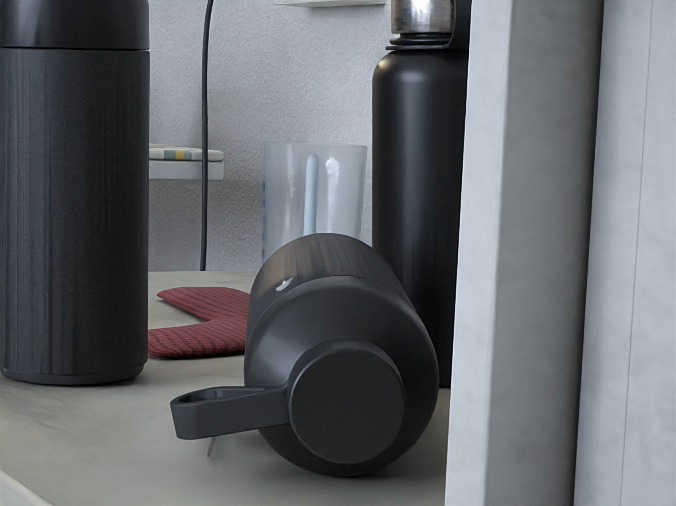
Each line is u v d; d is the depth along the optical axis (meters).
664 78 0.391
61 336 0.913
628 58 0.402
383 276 0.790
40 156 0.902
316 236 0.909
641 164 0.399
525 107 0.405
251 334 0.745
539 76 0.406
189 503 0.674
